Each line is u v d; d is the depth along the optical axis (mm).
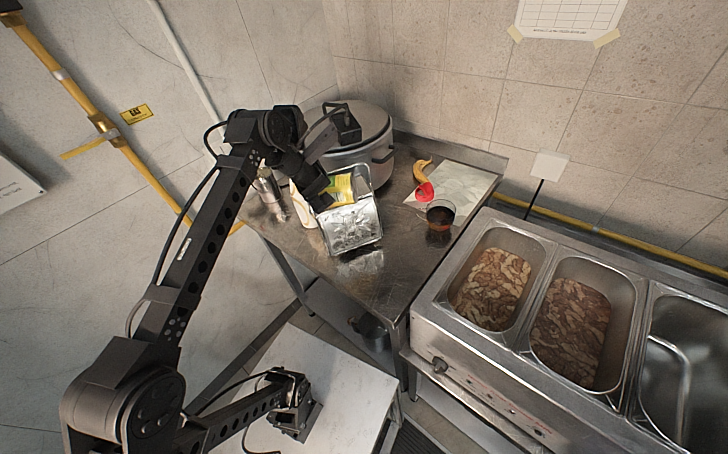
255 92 963
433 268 744
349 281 744
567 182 876
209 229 354
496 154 967
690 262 775
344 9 982
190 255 339
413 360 778
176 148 844
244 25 853
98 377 265
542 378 491
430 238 815
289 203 995
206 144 433
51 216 691
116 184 766
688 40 554
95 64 646
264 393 530
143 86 728
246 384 780
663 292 569
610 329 595
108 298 866
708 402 518
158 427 277
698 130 624
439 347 638
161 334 298
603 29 616
